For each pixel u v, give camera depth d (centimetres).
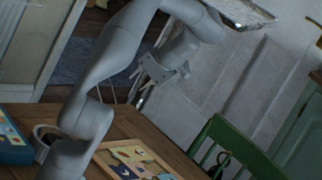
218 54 437.4
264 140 419.5
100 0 594.8
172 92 455.2
